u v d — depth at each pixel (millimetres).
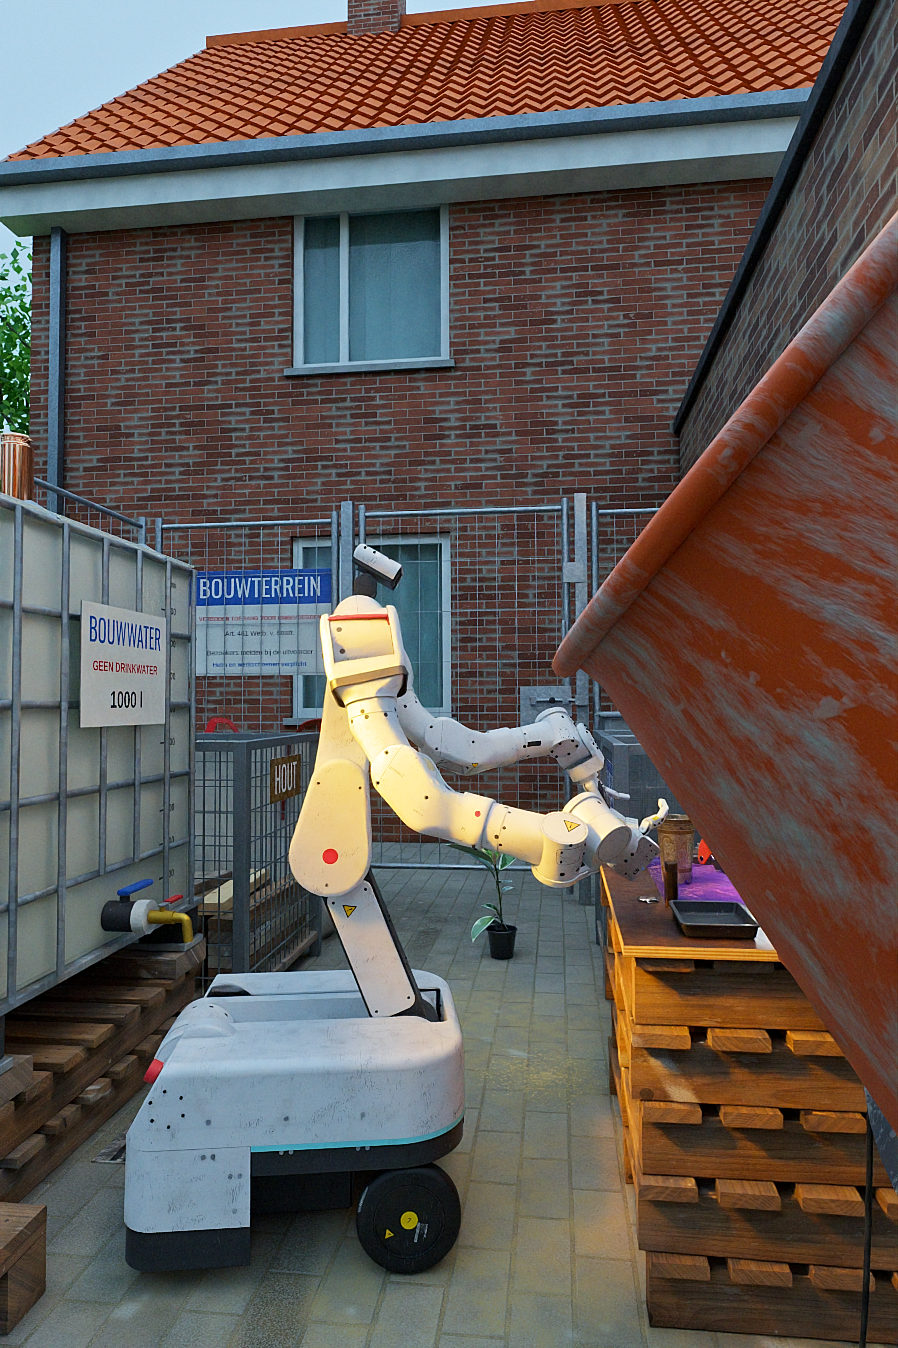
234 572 4471
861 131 2399
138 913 1968
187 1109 1422
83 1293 1421
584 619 355
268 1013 1748
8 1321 1328
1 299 15848
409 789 1358
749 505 287
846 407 262
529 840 1329
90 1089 1919
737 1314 1322
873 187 2314
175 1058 1460
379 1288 1429
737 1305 1322
